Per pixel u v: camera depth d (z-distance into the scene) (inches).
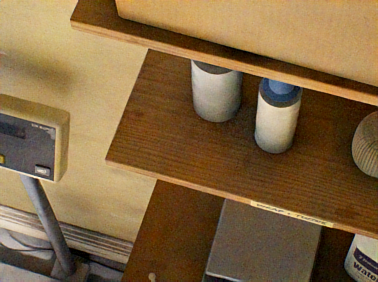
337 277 63.86
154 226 66.06
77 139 77.22
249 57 34.34
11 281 98.67
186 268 64.48
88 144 77.43
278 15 31.47
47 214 83.59
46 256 102.50
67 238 100.30
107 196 87.29
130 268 64.59
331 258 64.54
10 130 66.90
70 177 85.84
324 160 46.52
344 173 46.15
